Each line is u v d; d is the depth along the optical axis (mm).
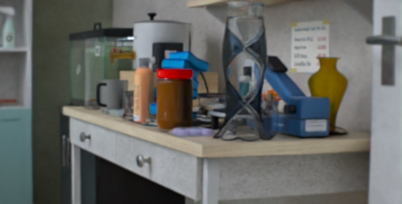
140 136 1867
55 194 3991
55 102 3960
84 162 2994
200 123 1960
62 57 3958
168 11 3226
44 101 3938
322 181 1672
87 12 3991
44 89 3934
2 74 3818
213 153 1509
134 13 3679
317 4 2095
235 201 2618
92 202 2885
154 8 3398
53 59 3941
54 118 3964
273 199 2356
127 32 2873
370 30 1860
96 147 2323
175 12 3147
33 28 3890
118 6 3940
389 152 1543
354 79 1932
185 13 3040
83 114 2425
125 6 3821
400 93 1506
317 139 1627
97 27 4016
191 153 1551
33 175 3941
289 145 1571
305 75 2165
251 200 2501
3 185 3571
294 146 1576
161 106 1814
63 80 3968
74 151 2690
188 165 1601
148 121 1920
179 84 1800
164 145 1704
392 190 1533
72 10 3960
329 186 1679
